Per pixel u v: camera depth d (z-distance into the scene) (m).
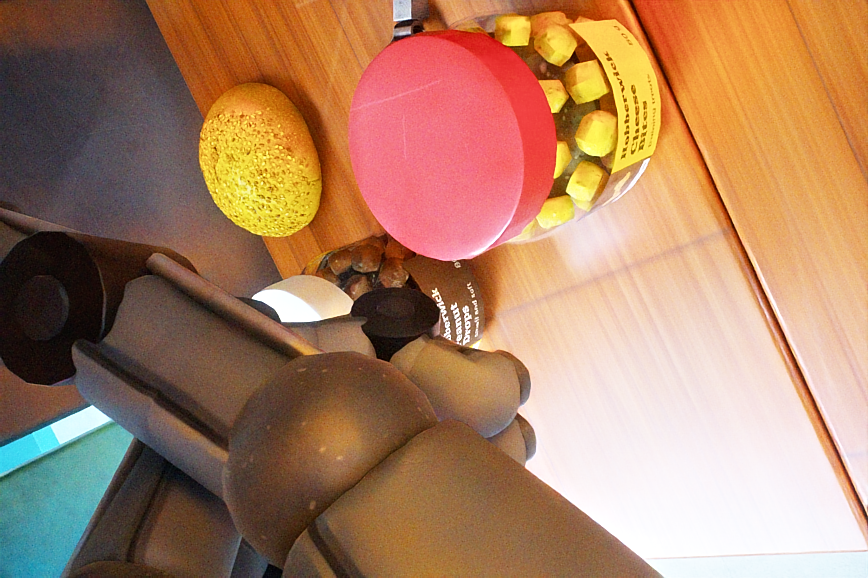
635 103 0.214
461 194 0.193
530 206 0.192
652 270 0.259
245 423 0.055
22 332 0.064
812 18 0.203
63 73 0.429
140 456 0.073
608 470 0.302
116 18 0.465
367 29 0.302
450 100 0.185
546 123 0.186
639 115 0.217
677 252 0.251
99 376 0.060
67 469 0.369
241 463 0.054
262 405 0.055
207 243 0.462
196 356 0.060
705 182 0.238
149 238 0.436
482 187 0.188
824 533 0.253
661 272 0.257
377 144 0.206
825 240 0.220
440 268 0.289
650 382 0.275
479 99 0.180
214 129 0.336
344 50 0.314
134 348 0.061
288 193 0.332
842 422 0.236
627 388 0.283
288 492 0.052
